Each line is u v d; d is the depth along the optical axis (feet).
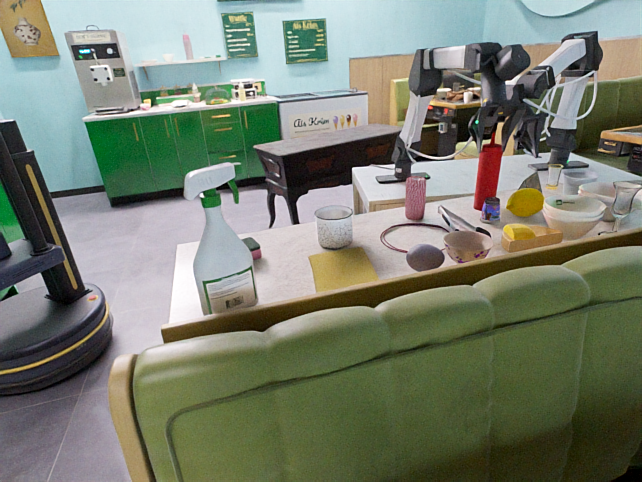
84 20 12.561
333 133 10.140
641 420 2.415
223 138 13.017
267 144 9.448
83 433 4.963
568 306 1.995
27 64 12.650
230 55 13.935
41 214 5.658
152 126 12.319
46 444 4.866
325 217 3.175
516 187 4.382
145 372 1.605
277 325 1.845
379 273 2.662
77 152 14.004
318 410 1.777
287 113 13.221
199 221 11.291
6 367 5.307
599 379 2.215
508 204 3.292
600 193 3.290
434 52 3.793
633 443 2.491
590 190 3.283
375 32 14.953
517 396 2.092
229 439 1.708
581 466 2.451
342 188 13.098
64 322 5.736
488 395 2.052
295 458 1.847
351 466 1.923
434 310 1.868
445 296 1.946
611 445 2.408
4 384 5.402
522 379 2.071
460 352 1.909
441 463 2.076
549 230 2.876
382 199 4.326
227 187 13.946
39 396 5.590
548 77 4.135
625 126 10.161
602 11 11.388
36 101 13.098
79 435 4.941
